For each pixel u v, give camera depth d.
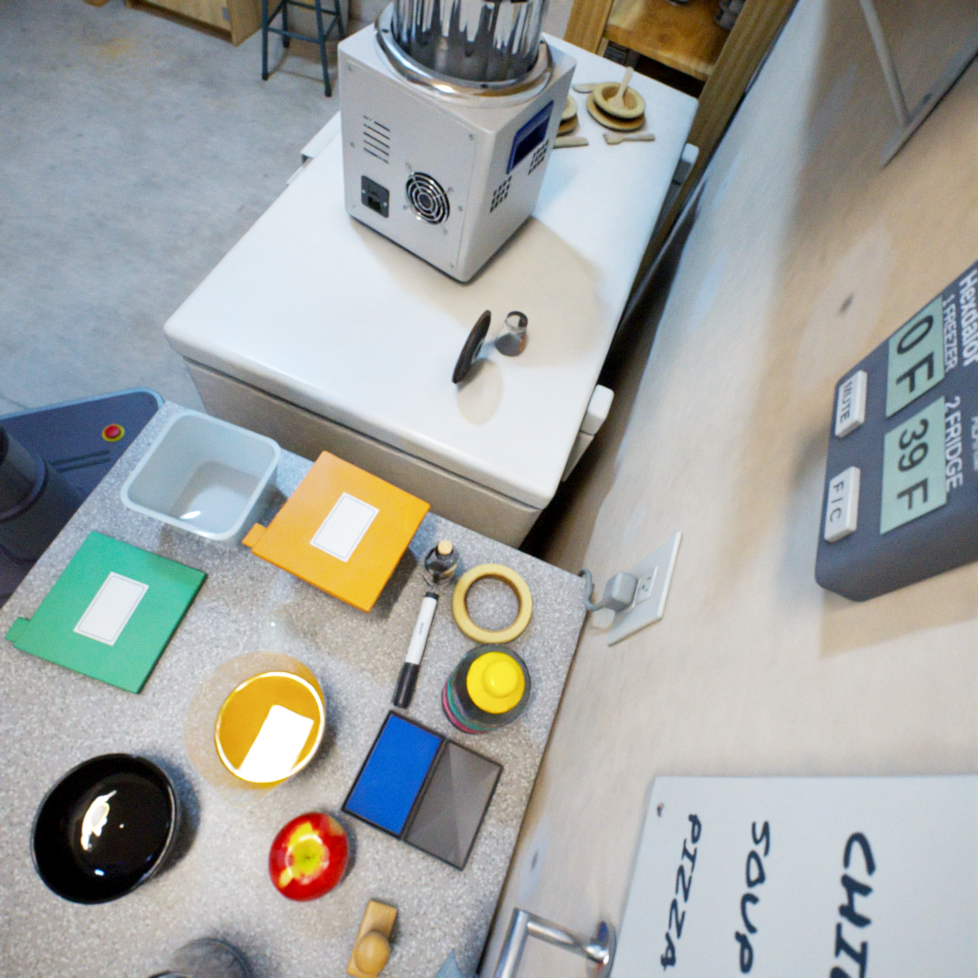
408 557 0.752
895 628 0.251
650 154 1.213
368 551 0.652
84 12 2.448
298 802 0.616
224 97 2.363
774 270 0.626
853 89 0.613
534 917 0.370
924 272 0.341
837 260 0.473
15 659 0.619
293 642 0.682
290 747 0.583
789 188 0.701
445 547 0.660
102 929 0.539
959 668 0.212
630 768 0.455
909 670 0.234
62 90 2.217
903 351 0.277
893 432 0.259
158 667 0.644
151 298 1.893
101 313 1.835
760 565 0.389
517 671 0.551
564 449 0.863
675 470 0.675
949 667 0.216
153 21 2.495
